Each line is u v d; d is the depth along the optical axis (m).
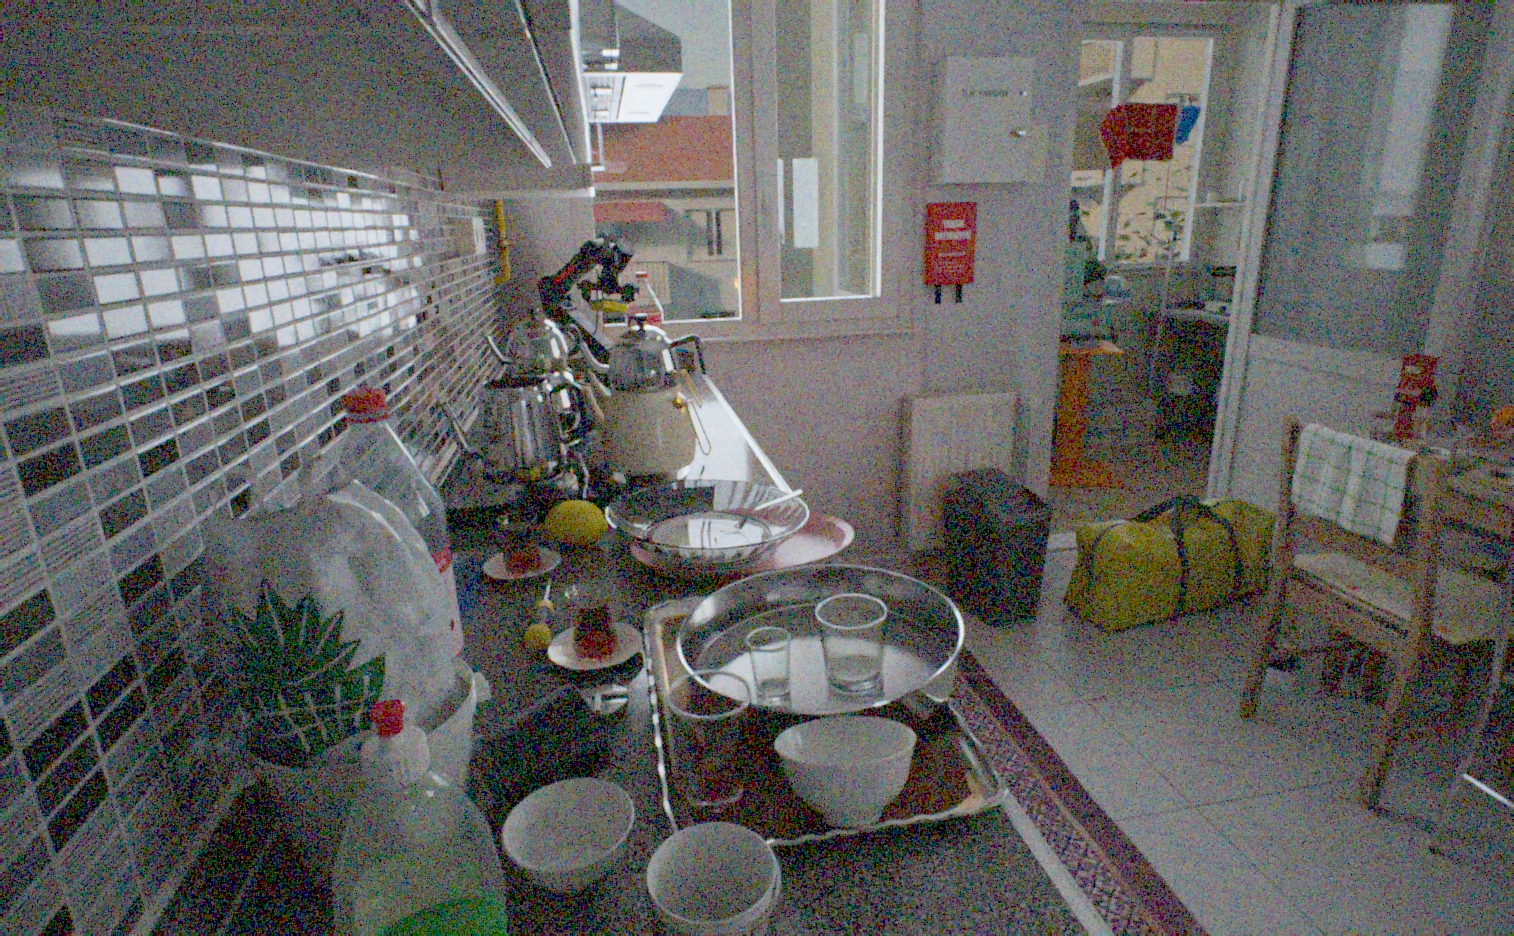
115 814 0.512
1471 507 1.900
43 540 0.468
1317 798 1.924
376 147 0.798
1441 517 1.682
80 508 0.502
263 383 0.781
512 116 0.552
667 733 0.785
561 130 0.701
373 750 0.406
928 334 2.966
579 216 2.652
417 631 0.618
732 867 0.522
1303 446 1.962
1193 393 4.905
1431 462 1.657
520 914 0.594
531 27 0.369
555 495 1.391
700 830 0.519
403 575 0.614
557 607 1.069
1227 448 3.317
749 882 0.516
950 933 0.567
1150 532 2.733
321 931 0.584
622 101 1.480
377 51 0.372
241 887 0.622
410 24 0.284
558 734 0.689
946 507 2.885
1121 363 5.184
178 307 0.637
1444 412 2.462
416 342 1.422
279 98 0.493
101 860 0.495
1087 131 4.442
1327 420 2.839
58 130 0.510
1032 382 3.101
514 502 1.362
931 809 0.680
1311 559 2.155
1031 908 0.586
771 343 2.862
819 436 2.993
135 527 0.557
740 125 2.672
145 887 0.536
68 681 0.479
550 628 0.966
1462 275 2.346
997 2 2.694
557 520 1.240
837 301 2.876
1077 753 2.108
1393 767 2.022
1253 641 2.625
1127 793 1.959
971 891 0.602
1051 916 0.579
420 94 0.493
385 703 0.410
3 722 0.427
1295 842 1.793
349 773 0.572
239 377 0.732
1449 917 1.595
